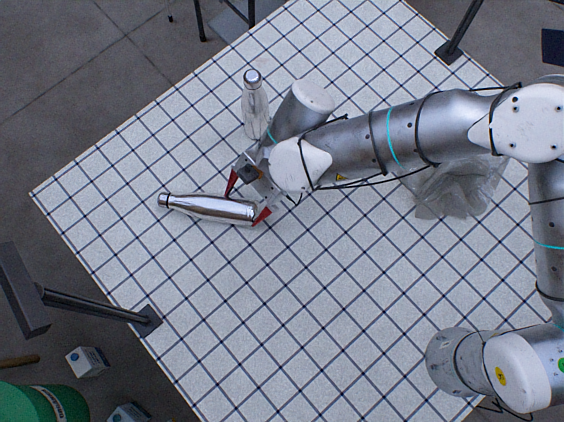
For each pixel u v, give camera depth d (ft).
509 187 3.994
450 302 3.726
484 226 3.900
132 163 4.126
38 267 6.317
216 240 3.909
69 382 5.884
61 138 6.869
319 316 3.714
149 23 7.423
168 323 3.720
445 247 3.855
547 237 2.235
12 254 1.912
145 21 7.436
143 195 4.037
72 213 4.002
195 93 4.316
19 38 7.389
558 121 1.853
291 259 3.850
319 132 2.624
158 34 7.360
